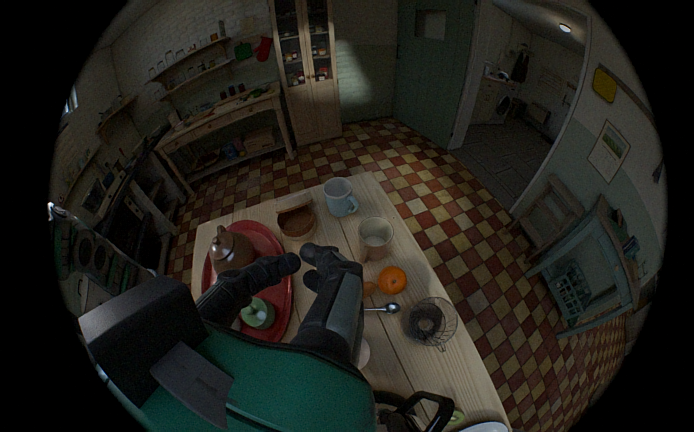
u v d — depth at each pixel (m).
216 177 1.975
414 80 1.943
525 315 0.884
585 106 0.449
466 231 1.400
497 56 2.175
